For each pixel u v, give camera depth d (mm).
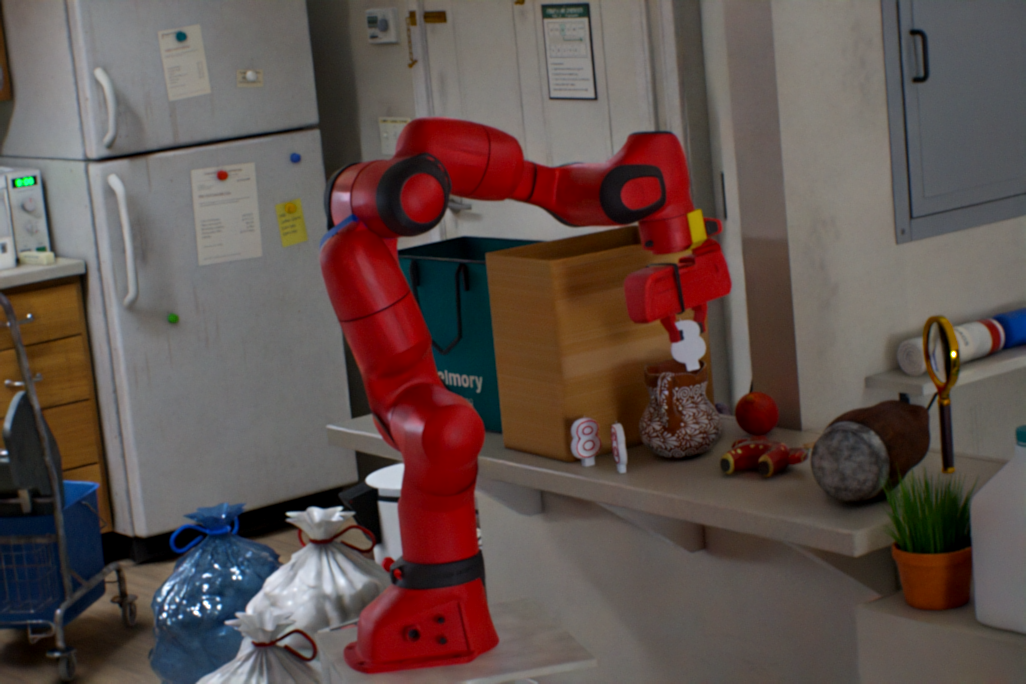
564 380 3860
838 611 3813
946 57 4072
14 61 7021
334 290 3350
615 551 4229
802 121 3894
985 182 4162
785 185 3884
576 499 4288
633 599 4215
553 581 4388
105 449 7041
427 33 7002
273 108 7093
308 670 4872
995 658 3141
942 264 4130
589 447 3847
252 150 7062
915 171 4054
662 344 3967
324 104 7487
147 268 6885
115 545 7323
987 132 4153
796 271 3917
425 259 4189
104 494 7047
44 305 6848
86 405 6961
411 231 3318
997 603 3156
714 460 3812
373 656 3436
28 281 6787
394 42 7126
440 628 3437
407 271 4234
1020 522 3103
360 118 7348
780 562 3897
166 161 6890
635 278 3627
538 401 3924
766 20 3842
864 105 3977
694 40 6188
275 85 7090
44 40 6852
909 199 4114
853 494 3441
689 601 4096
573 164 3678
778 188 3894
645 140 3608
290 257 7178
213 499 7093
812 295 3945
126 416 6902
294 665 4865
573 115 6556
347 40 7323
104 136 6762
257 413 7158
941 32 4059
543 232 6757
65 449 6932
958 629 3188
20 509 6055
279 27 7080
